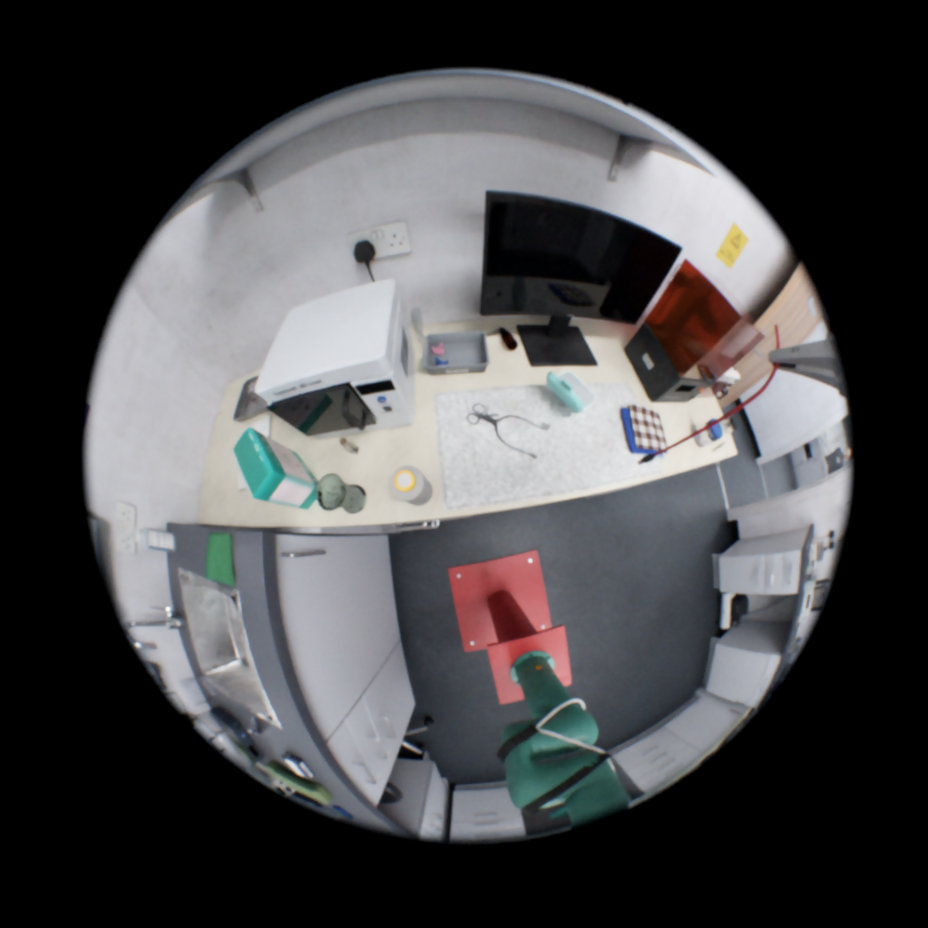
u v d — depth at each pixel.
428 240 0.387
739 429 1.403
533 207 0.239
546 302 0.456
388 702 0.531
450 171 0.227
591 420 0.523
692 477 1.240
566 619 0.987
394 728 0.463
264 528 0.466
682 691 0.632
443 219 0.340
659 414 0.540
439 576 1.080
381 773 0.216
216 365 0.497
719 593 0.908
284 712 0.166
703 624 0.844
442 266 0.463
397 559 1.106
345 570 0.602
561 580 1.064
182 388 0.367
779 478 1.188
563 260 0.345
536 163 0.202
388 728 0.431
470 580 1.063
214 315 0.331
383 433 0.514
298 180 0.143
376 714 0.425
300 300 0.444
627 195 0.223
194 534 0.280
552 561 1.100
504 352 0.597
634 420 0.507
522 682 0.364
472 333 0.570
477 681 0.872
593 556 1.100
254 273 0.302
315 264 0.364
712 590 0.931
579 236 0.286
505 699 0.399
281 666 0.216
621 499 1.205
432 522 0.675
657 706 0.634
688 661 0.747
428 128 0.117
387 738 0.386
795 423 0.646
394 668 0.701
